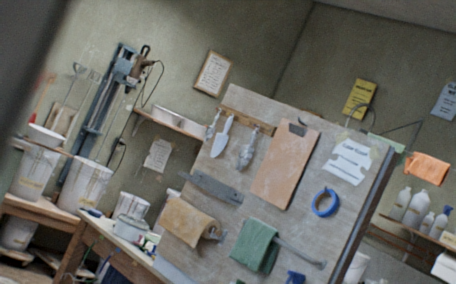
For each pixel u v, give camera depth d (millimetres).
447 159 5969
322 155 3366
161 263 3901
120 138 6756
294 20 7410
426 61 6377
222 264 3582
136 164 6919
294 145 3454
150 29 6674
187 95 7014
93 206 6365
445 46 6293
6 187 5623
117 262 4219
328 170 3306
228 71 7135
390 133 6409
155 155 6993
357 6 6883
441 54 6297
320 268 3187
